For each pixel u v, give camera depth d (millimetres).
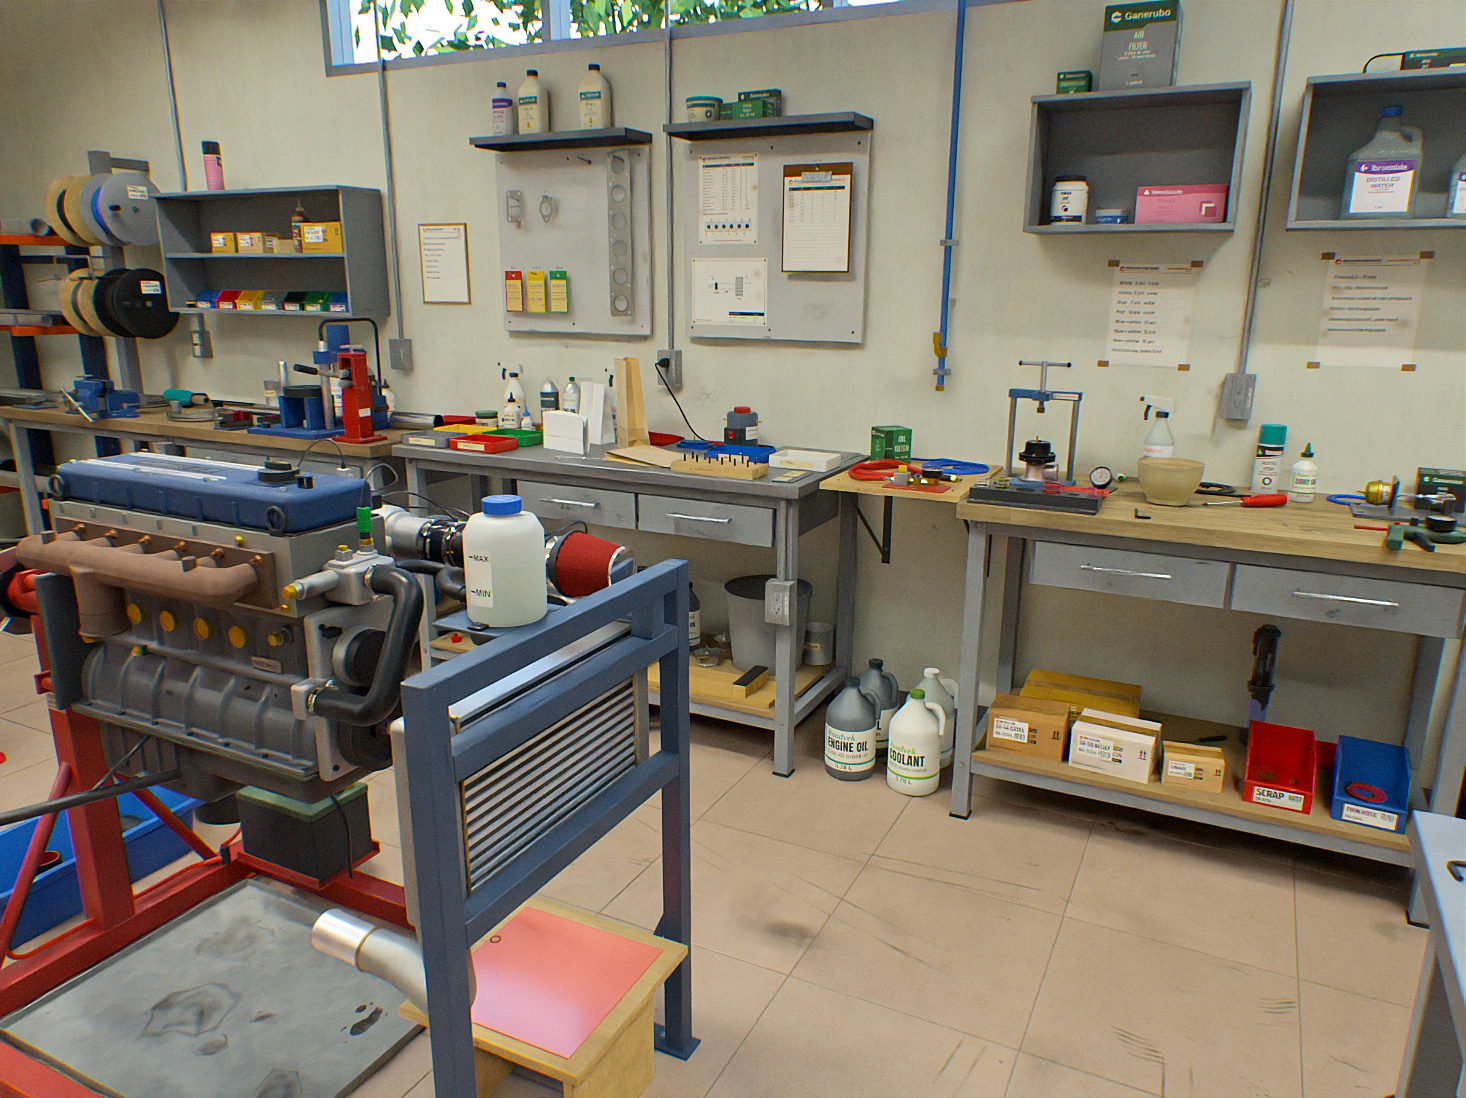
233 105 4257
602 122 3434
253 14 4096
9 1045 1914
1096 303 2941
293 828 2402
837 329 3266
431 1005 1345
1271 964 2263
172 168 4504
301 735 1696
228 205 4377
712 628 3787
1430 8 2457
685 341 3564
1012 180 2966
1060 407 3051
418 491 3508
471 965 1453
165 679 1855
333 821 2424
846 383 3335
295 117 4122
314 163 4132
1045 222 2944
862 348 3283
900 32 3011
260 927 2366
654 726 3439
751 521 2951
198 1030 2042
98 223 4357
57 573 1735
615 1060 1782
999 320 3073
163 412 4269
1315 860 2670
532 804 1532
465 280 3919
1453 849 1041
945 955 2286
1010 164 2959
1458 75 2309
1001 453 3161
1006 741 2810
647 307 3556
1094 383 2993
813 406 3405
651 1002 1882
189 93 4354
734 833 2783
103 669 1928
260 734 1736
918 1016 2097
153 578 1602
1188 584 2456
